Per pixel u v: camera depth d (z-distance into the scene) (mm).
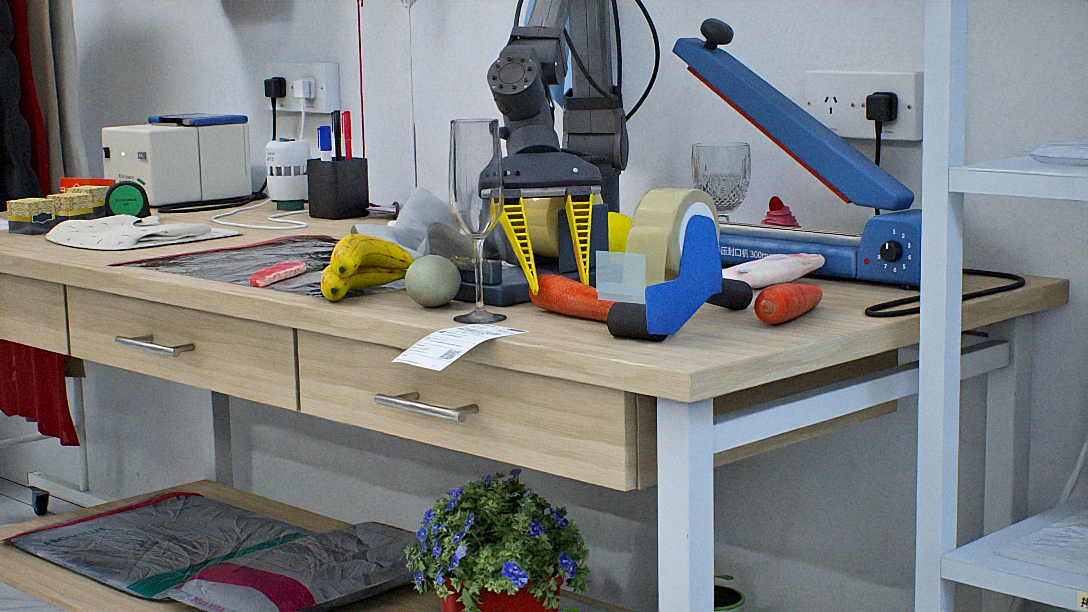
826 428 1954
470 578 2277
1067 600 1709
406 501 3098
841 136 2294
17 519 3838
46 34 3276
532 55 1998
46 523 3103
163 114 3481
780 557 2507
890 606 2381
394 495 3120
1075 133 2093
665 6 2521
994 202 2184
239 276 2249
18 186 3173
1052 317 2148
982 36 2164
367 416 2005
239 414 3433
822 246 2132
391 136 2992
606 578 2766
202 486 3327
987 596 2163
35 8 3288
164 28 3438
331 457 3238
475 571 2317
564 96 2383
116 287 2315
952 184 1739
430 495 3048
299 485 3322
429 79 2903
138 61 3520
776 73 2396
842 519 2419
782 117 2163
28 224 2715
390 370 1964
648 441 1742
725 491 2564
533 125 2009
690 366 1642
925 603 1829
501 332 1831
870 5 2274
